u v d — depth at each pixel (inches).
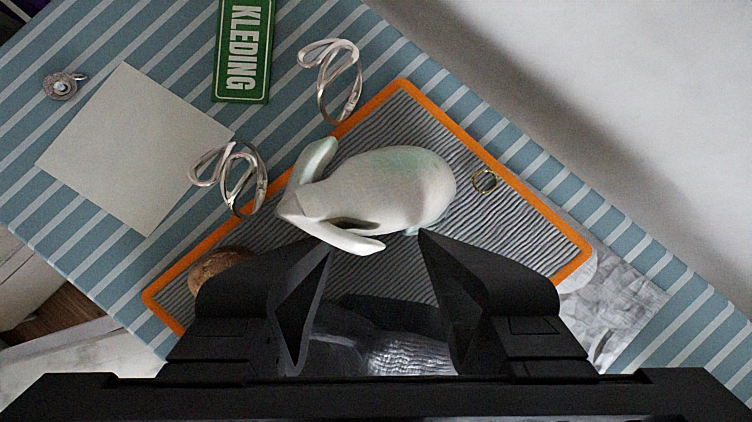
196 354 2.38
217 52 8.09
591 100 8.93
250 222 7.85
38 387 2.18
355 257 7.82
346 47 6.03
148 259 8.01
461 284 3.48
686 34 6.01
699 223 10.07
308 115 8.11
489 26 9.25
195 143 8.07
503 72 10.51
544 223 7.85
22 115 8.11
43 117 8.11
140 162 8.06
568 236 7.84
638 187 10.65
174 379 2.22
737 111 6.52
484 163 7.89
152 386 2.29
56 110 8.11
